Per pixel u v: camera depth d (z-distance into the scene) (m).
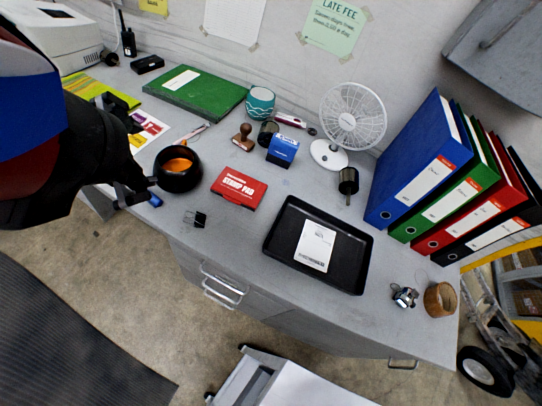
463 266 0.934
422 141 0.450
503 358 0.988
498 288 1.526
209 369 0.910
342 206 0.602
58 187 0.122
